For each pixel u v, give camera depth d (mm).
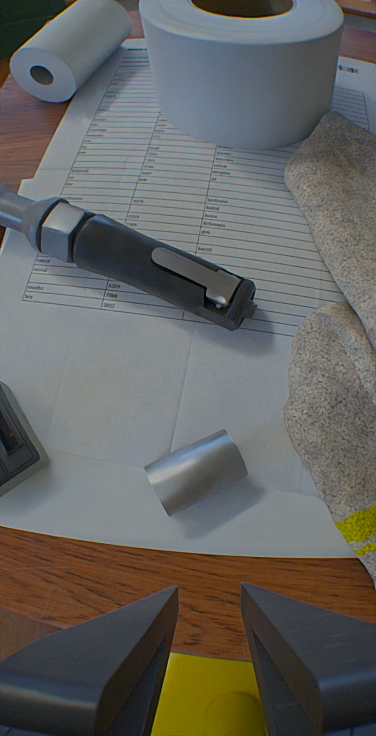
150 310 296
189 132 336
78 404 283
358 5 1050
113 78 380
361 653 62
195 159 332
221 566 244
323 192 273
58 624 243
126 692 71
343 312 254
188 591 241
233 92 275
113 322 297
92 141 352
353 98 341
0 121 381
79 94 377
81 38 325
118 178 334
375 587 218
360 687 53
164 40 256
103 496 264
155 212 320
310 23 234
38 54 319
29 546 260
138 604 109
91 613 243
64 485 269
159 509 258
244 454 261
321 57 248
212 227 310
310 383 245
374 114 332
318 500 248
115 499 263
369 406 238
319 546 240
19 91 395
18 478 259
